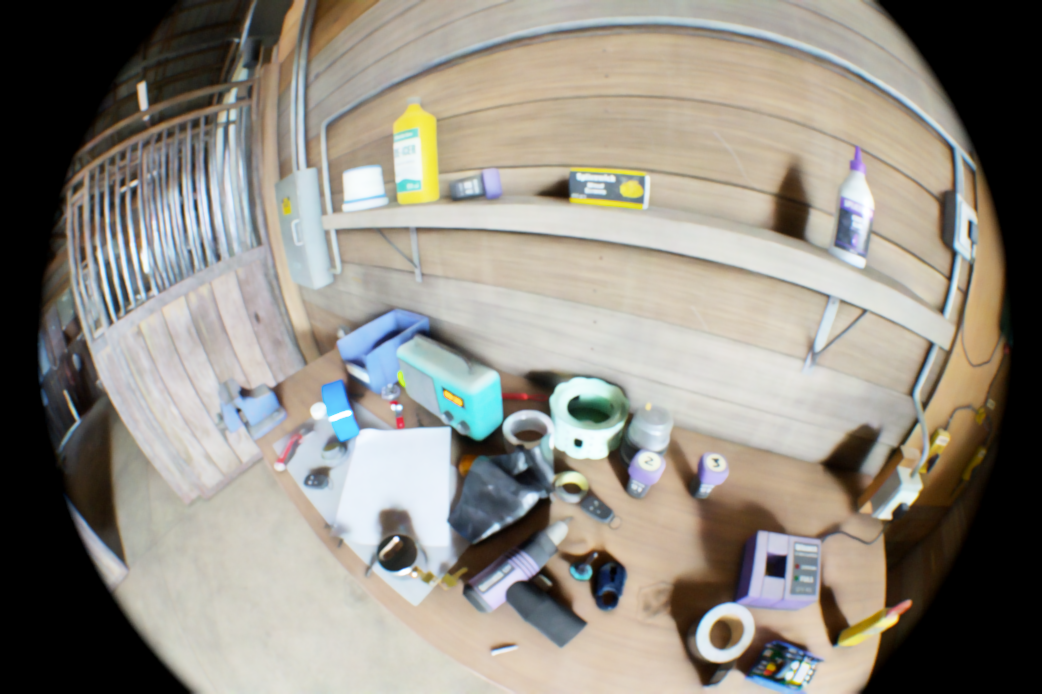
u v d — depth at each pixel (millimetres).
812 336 396
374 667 560
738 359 501
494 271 714
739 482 471
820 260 220
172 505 789
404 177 551
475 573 368
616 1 292
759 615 226
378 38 532
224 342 1138
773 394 481
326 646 575
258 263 1245
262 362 1388
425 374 597
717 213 419
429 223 486
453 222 460
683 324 538
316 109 792
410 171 539
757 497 429
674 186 438
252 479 1244
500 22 405
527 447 548
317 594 789
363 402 713
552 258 623
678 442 589
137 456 893
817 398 423
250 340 1294
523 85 469
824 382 404
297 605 701
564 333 691
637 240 334
